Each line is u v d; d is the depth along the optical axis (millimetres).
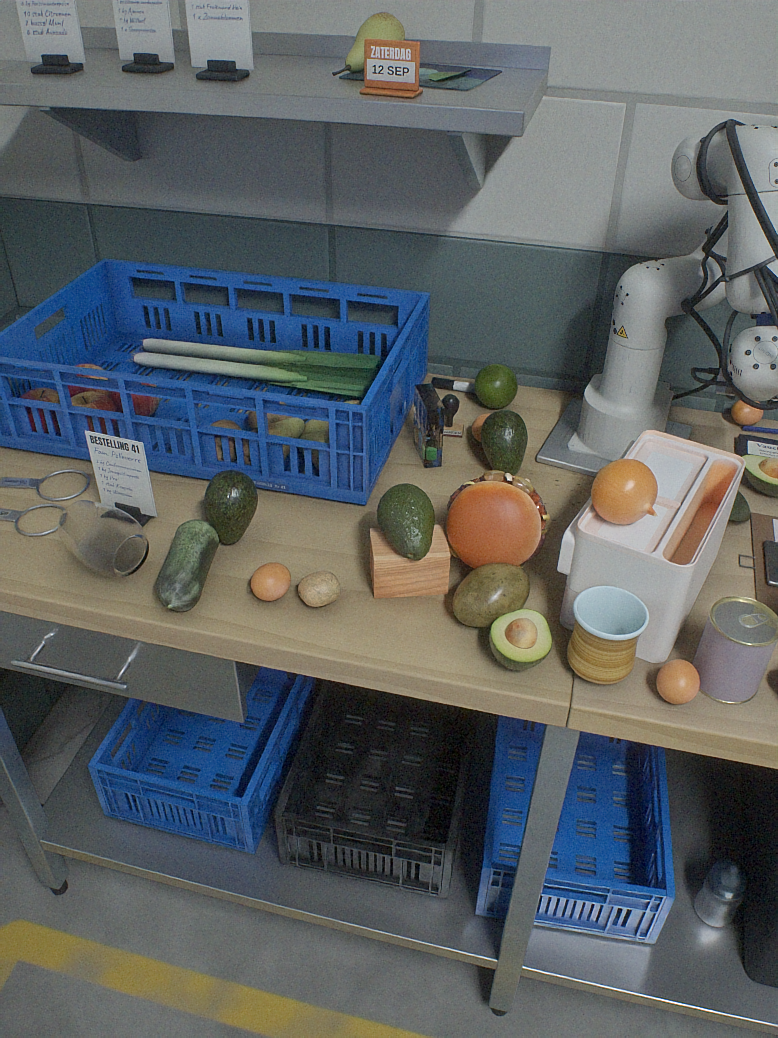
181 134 1382
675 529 945
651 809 1498
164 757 1668
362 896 1458
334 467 1170
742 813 1579
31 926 1604
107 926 1609
